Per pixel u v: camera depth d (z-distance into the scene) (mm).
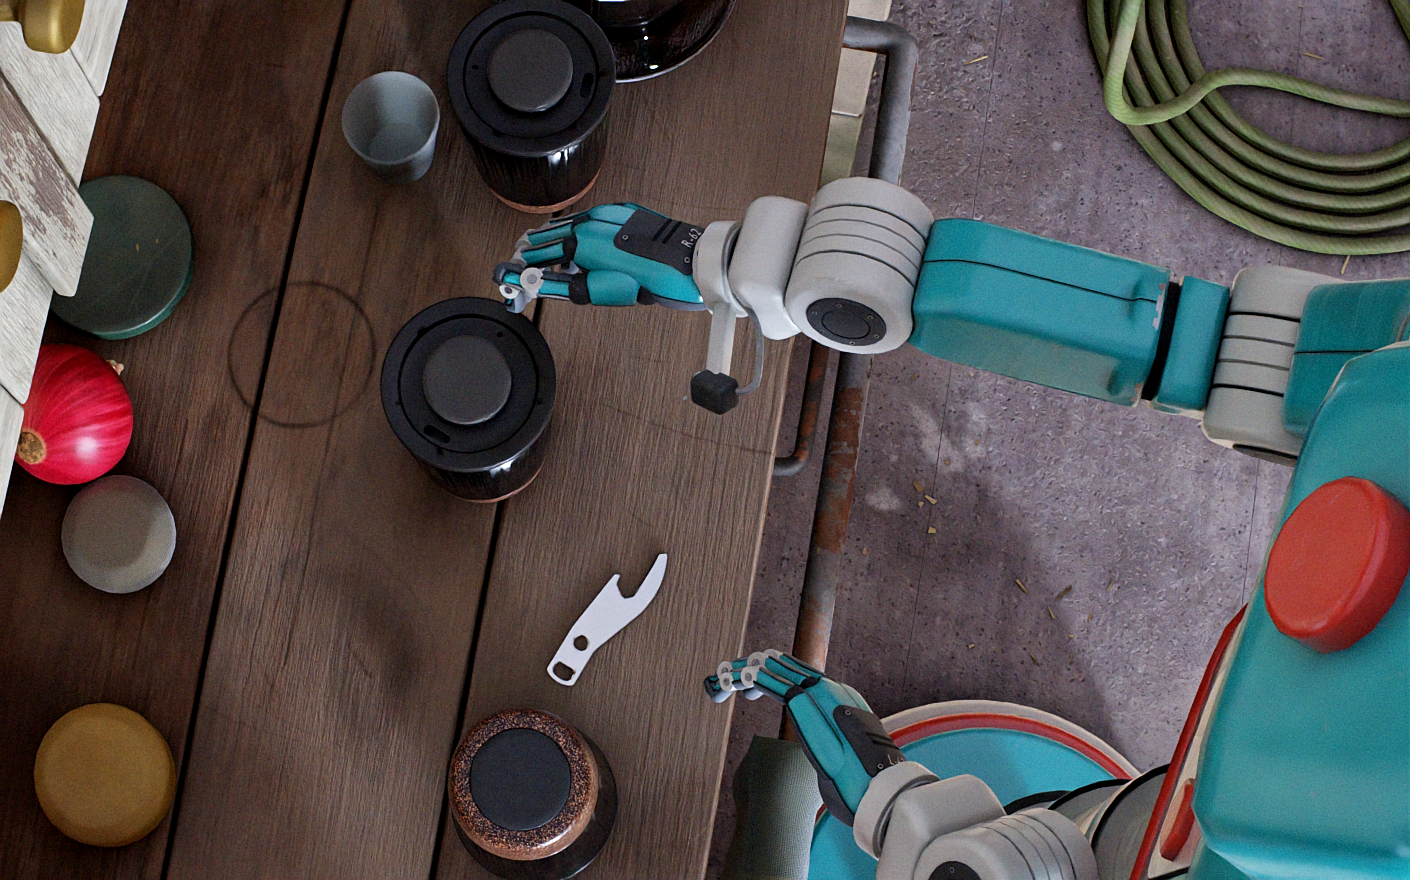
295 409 1258
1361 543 559
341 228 1280
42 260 847
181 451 1252
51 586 1234
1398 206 2229
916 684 2119
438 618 1235
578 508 1249
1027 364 1036
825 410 2172
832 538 1508
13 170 789
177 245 1264
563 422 1259
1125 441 2172
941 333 1033
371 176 1287
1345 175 2235
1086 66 2252
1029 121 2238
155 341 1265
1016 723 1988
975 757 1954
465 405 1127
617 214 1093
